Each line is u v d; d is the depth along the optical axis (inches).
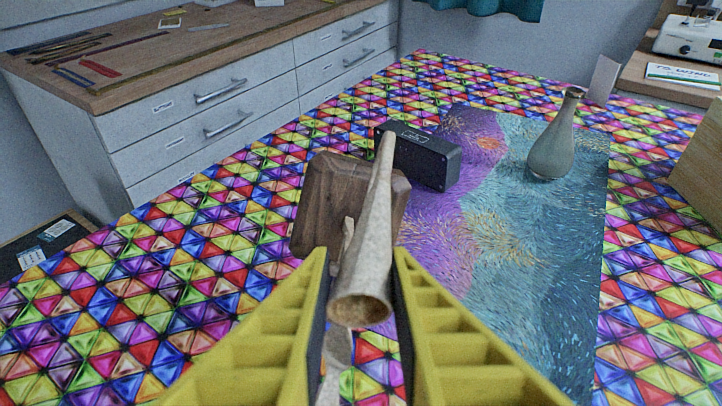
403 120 33.57
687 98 37.34
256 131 53.61
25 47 45.11
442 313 4.51
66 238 51.17
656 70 40.30
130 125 39.81
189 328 18.85
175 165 45.59
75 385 16.83
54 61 41.89
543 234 23.34
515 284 20.63
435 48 70.60
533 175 27.62
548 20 58.52
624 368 17.39
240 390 3.52
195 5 58.30
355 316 6.10
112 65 41.77
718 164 23.47
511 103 35.86
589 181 27.12
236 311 19.55
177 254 22.34
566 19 57.18
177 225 24.08
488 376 3.50
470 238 23.10
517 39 62.24
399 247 6.44
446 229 23.65
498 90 37.82
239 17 54.02
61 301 19.99
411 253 22.23
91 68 41.00
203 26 50.10
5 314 19.43
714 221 23.87
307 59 56.30
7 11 43.95
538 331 18.60
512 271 21.27
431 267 21.48
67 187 55.10
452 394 3.55
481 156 29.36
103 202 48.90
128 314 19.43
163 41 47.11
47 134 47.48
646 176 27.74
